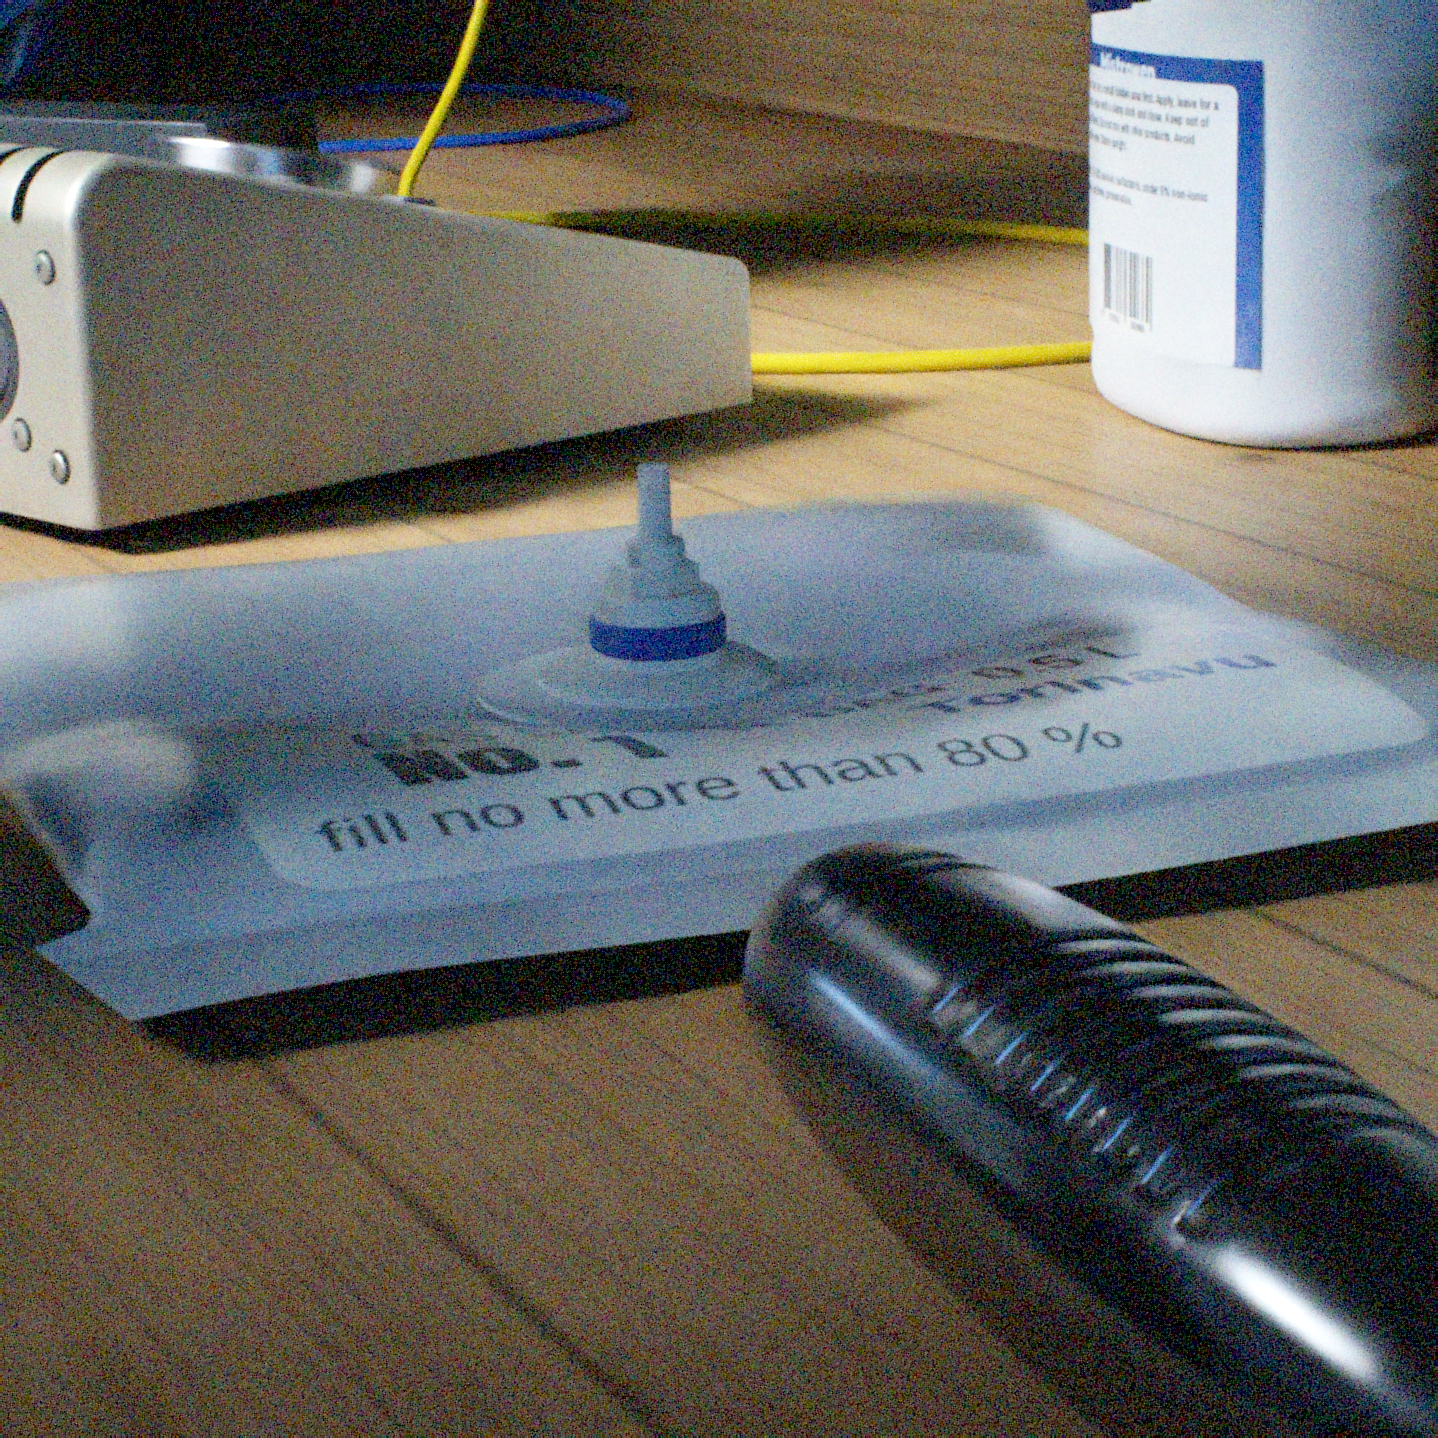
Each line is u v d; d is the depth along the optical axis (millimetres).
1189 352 580
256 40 1668
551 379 576
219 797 351
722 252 846
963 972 240
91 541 532
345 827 341
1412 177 565
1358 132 560
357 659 420
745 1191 279
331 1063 309
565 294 575
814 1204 276
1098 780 359
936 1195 233
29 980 334
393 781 352
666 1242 269
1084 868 342
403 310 551
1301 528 519
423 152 941
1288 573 490
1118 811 354
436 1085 304
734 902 332
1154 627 411
